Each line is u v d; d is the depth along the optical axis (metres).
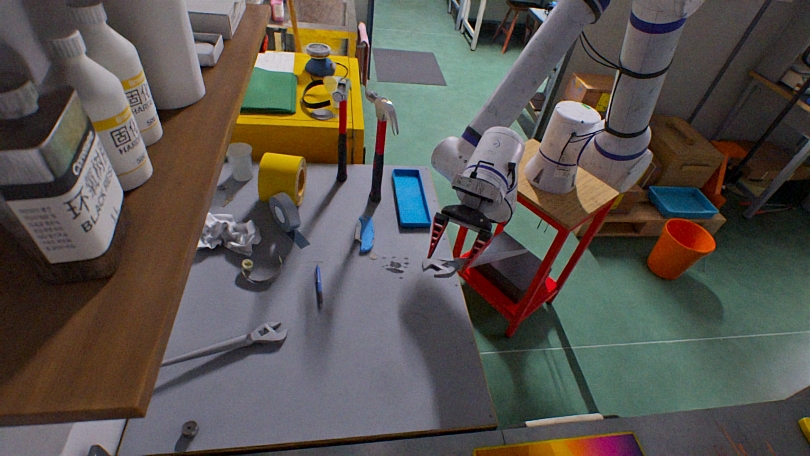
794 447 0.871
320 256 1.077
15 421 0.315
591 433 0.837
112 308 0.382
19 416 0.310
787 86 2.652
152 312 0.385
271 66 1.616
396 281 1.052
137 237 0.446
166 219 0.470
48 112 0.329
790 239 2.783
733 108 2.956
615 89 1.080
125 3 0.522
